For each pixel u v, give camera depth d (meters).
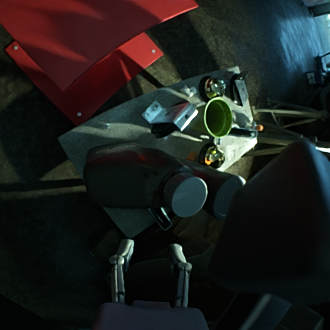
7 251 0.521
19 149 0.542
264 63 1.310
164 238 0.555
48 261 0.672
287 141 0.749
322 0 1.600
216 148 0.410
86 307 0.836
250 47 1.167
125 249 0.122
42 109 0.571
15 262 0.548
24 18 0.164
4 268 0.497
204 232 0.456
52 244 0.682
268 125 0.957
